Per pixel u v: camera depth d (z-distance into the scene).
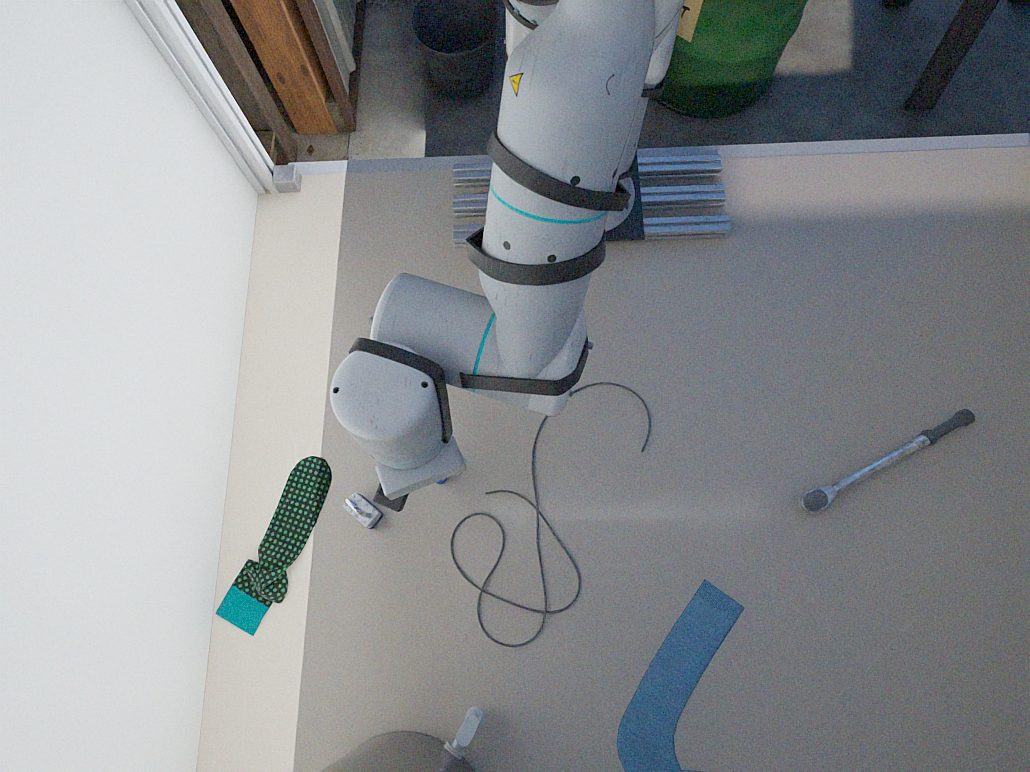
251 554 1.027
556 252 0.537
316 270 1.172
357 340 0.631
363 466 1.062
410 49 2.315
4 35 0.624
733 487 1.029
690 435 1.057
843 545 0.997
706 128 2.169
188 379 0.949
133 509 0.807
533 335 0.597
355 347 0.625
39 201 0.663
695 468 1.040
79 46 0.732
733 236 1.160
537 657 0.966
